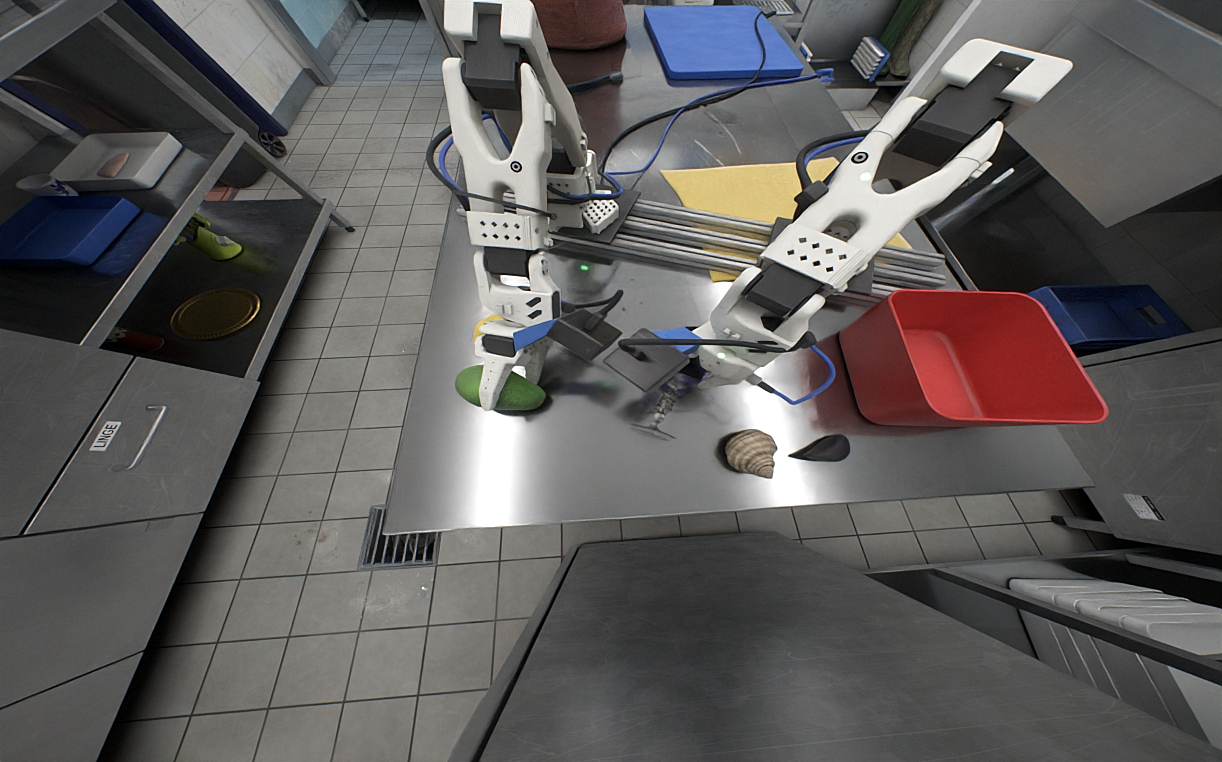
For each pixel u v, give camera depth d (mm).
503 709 349
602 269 424
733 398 349
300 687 883
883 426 338
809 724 306
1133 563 876
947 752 271
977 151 159
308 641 925
